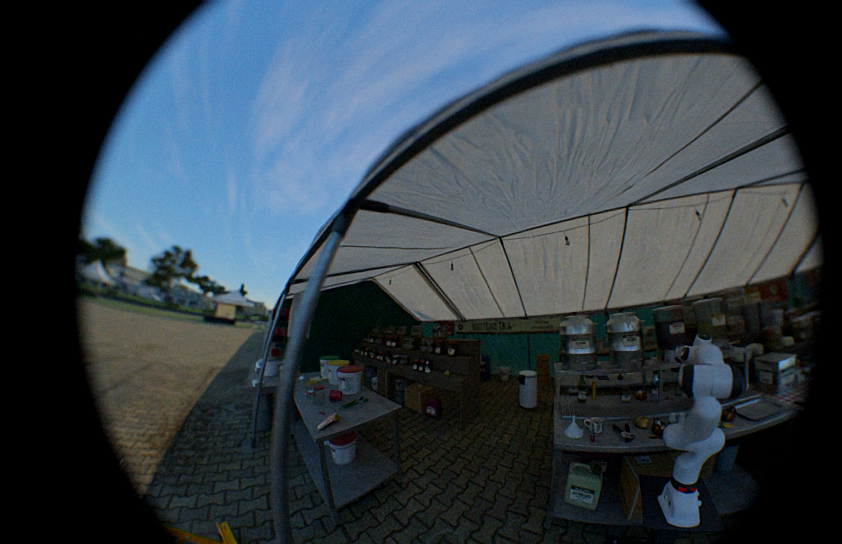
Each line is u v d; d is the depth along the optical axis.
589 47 0.108
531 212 1.265
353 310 4.171
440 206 0.884
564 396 1.177
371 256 1.491
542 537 0.414
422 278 4.157
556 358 3.532
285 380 0.277
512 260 2.963
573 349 1.056
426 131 0.311
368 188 0.455
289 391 0.276
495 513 0.667
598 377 1.246
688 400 0.461
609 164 0.504
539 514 0.588
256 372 1.552
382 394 2.877
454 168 0.528
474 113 0.259
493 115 0.308
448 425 1.962
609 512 0.354
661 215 1.395
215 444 0.557
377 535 0.468
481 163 0.515
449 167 0.517
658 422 0.438
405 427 1.876
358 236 0.975
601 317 3.126
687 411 0.394
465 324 5.115
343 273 2.185
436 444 1.551
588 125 0.311
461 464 1.227
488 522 0.600
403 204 0.742
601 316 3.130
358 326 4.197
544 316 3.909
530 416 2.012
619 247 2.036
